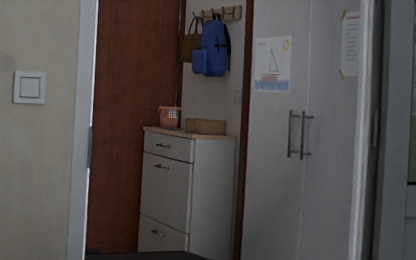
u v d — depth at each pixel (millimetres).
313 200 2980
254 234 3399
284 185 3194
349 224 2743
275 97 3318
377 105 2442
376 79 2444
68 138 2249
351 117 2785
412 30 2386
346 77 2833
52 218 2233
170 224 4779
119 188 5443
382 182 2365
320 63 3004
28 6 2241
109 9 5473
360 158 2462
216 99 4948
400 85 2375
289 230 3128
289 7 3253
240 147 4577
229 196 4598
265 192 3338
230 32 4821
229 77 4796
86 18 2269
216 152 4591
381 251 2350
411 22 2387
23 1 2239
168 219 4814
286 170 3189
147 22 5522
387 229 2354
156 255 2675
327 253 2857
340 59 2877
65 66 2255
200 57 4786
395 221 2357
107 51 5460
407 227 2372
